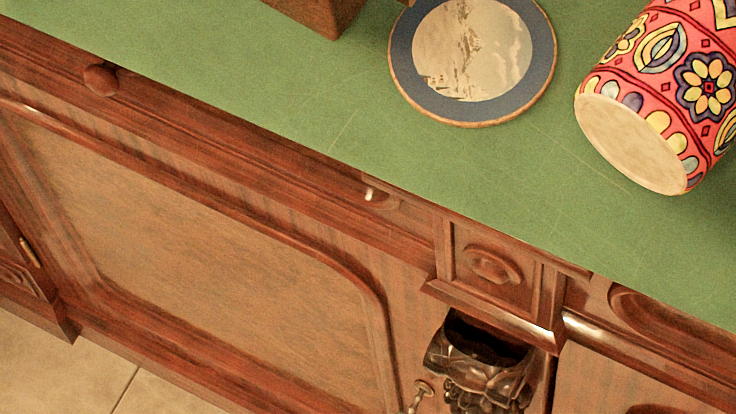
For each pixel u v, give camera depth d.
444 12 0.911
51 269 1.677
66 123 1.230
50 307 1.744
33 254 1.644
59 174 1.378
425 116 0.891
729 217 0.853
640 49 0.811
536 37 0.901
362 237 1.085
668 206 0.859
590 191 0.865
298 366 1.525
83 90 1.138
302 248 1.179
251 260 1.310
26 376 1.851
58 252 1.598
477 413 1.173
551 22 0.911
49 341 1.867
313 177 1.048
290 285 1.315
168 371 1.736
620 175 0.868
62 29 0.931
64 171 1.362
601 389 1.137
